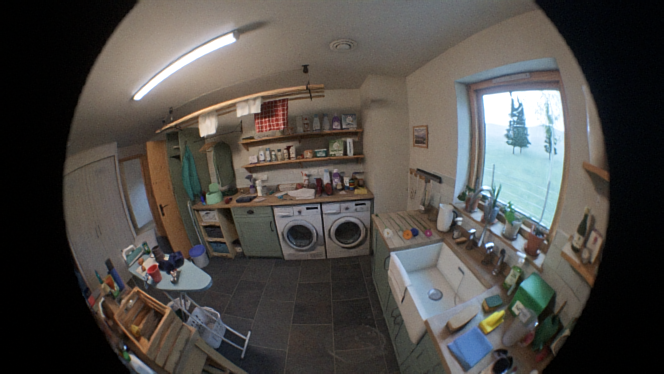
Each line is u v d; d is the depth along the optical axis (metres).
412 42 0.850
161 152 1.639
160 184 1.649
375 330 1.197
